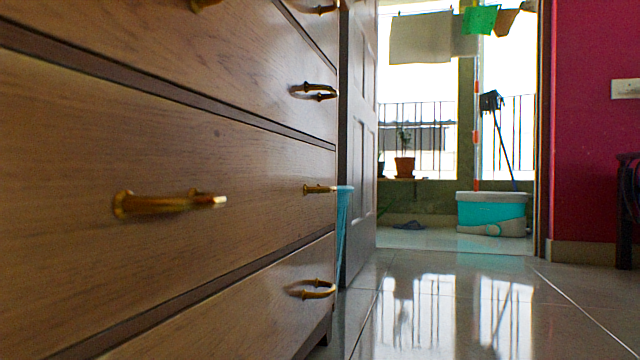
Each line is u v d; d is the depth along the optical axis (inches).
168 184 12.76
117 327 10.82
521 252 83.40
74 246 9.37
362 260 67.08
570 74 73.18
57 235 8.94
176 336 13.27
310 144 28.26
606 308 47.02
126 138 10.95
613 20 71.44
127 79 11.07
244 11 17.86
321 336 32.86
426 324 41.12
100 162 10.09
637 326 41.25
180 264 13.44
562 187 73.55
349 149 54.54
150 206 10.57
